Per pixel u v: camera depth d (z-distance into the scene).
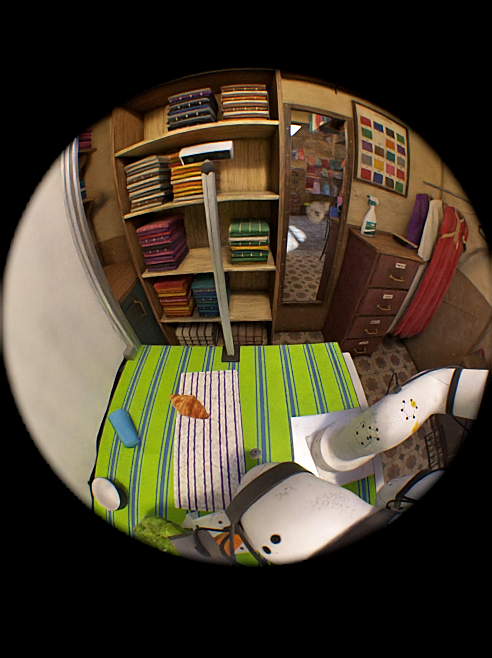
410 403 0.154
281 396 0.481
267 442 0.386
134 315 0.948
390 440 0.145
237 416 0.437
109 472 0.267
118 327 0.517
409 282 0.883
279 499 0.078
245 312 1.204
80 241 0.302
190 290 1.149
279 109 0.381
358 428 0.210
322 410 0.439
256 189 0.907
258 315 1.179
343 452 0.242
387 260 0.802
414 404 0.150
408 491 0.085
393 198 0.831
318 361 0.562
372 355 1.467
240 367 0.558
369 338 1.245
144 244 0.827
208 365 0.564
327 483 0.085
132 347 0.571
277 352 0.597
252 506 0.086
